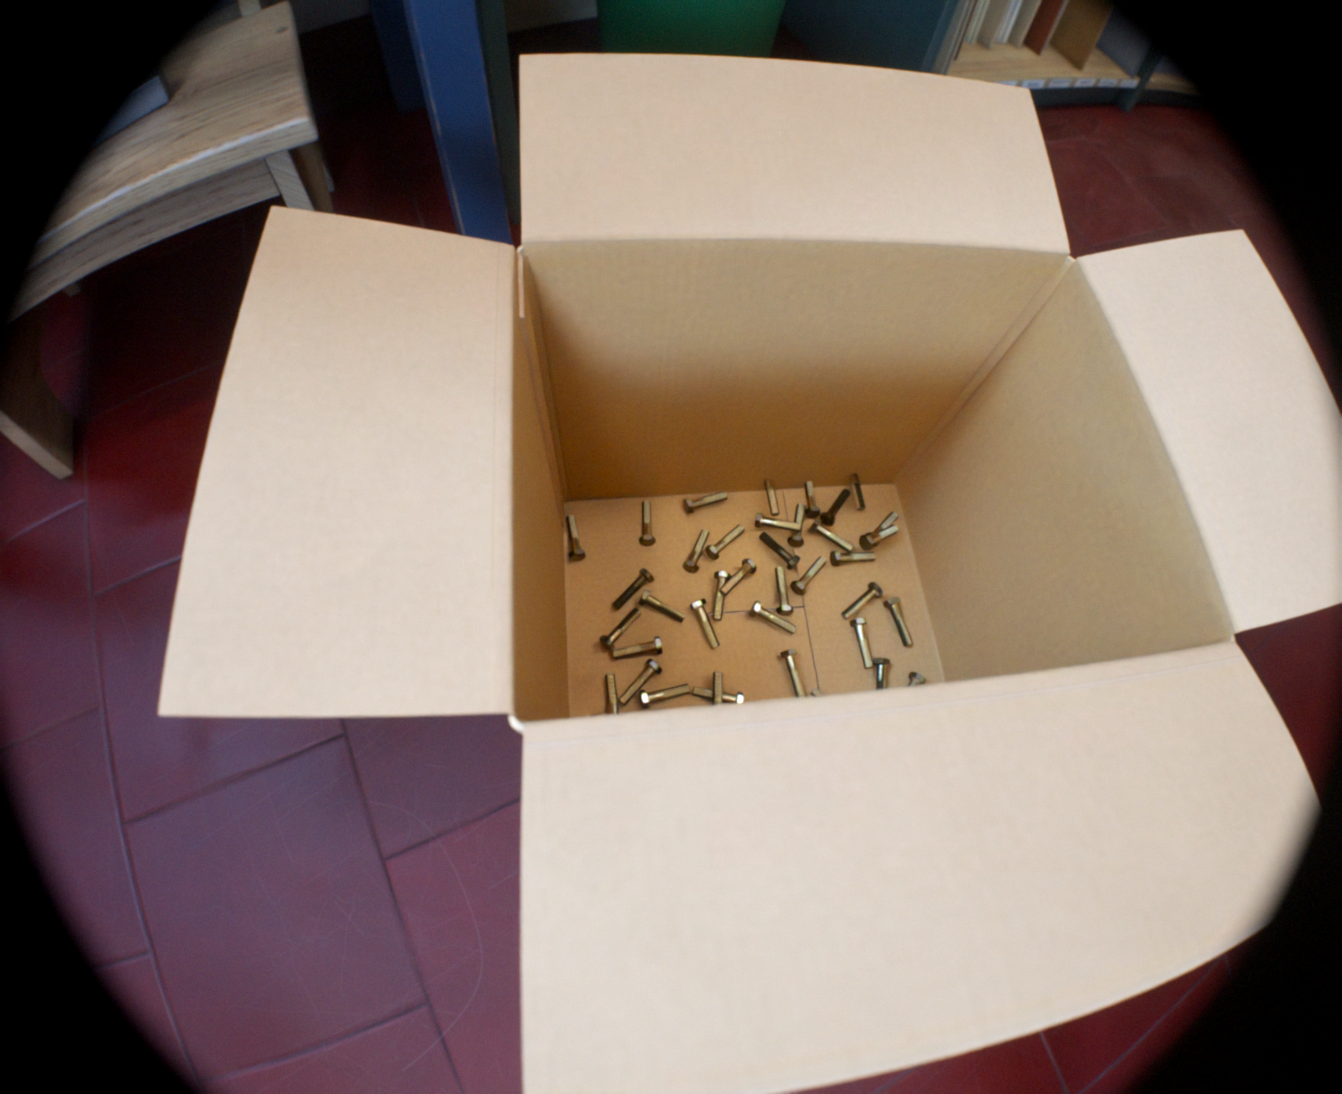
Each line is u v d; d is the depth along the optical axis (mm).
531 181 294
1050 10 739
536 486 329
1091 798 196
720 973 164
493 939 415
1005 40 800
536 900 174
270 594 194
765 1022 157
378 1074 374
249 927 401
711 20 583
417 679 202
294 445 215
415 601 211
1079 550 343
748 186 305
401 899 419
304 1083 365
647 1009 158
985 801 196
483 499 235
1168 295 298
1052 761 205
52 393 508
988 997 159
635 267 313
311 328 234
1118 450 308
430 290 262
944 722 214
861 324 369
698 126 306
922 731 212
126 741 438
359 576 207
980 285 344
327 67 679
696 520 543
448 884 426
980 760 205
